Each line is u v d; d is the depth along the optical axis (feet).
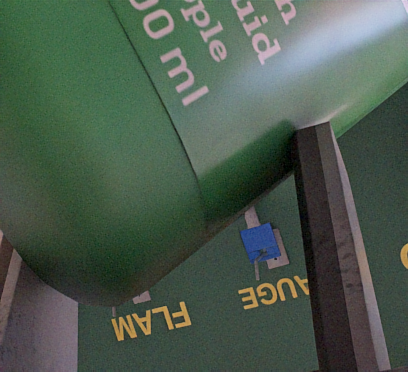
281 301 1.544
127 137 0.365
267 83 0.429
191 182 0.393
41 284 0.477
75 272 0.403
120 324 1.757
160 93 0.378
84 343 1.822
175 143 0.384
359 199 1.434
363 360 0.318
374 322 0.368
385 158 1.398
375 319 0.383
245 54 0.419
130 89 0.368
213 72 0.402
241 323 1.597
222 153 0.406
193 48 0.395
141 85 0.373
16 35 0.335
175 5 0.391
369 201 1.425
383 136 1.395
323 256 0.367
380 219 1.419
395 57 0.525
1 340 0.414
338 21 0.475
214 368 1.646
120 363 1.775
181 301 1.665
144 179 0.371
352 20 0.485
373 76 0.507
